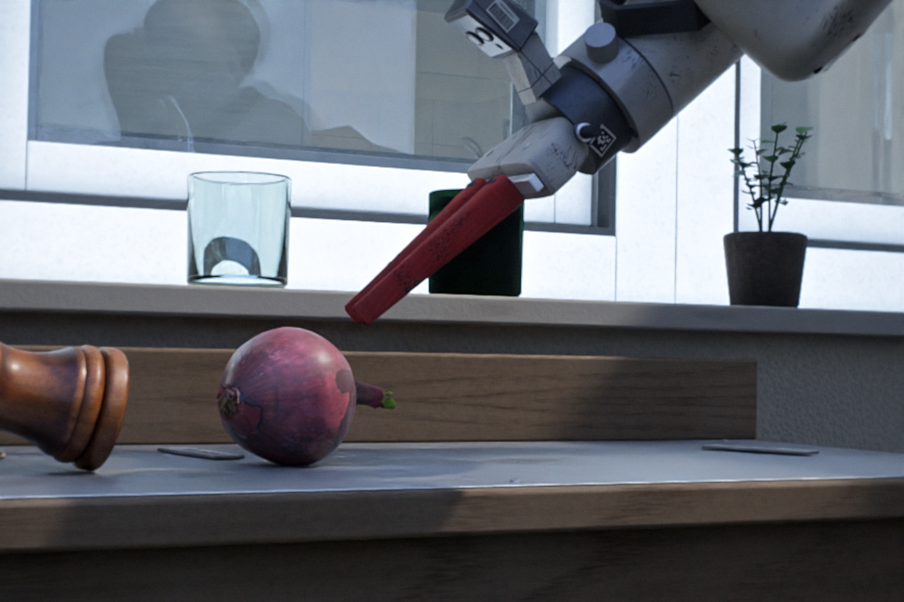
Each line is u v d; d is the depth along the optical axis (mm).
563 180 904
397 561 734
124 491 674
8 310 961
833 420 1279
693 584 807
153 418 994
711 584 812
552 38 1359
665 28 933
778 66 896
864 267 1465
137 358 990
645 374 1159
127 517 655
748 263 1254
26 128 1149
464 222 921
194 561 690
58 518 643
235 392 808
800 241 1257
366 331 1097
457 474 803
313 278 1220
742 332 1224
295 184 1241
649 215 1360
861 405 1292
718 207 1392
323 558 717
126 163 1181
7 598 655
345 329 1090
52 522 642
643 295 1355
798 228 1461
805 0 873
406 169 1286
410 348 1112
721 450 1052
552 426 1123
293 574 711
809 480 824
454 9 945
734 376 1194
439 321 1090
